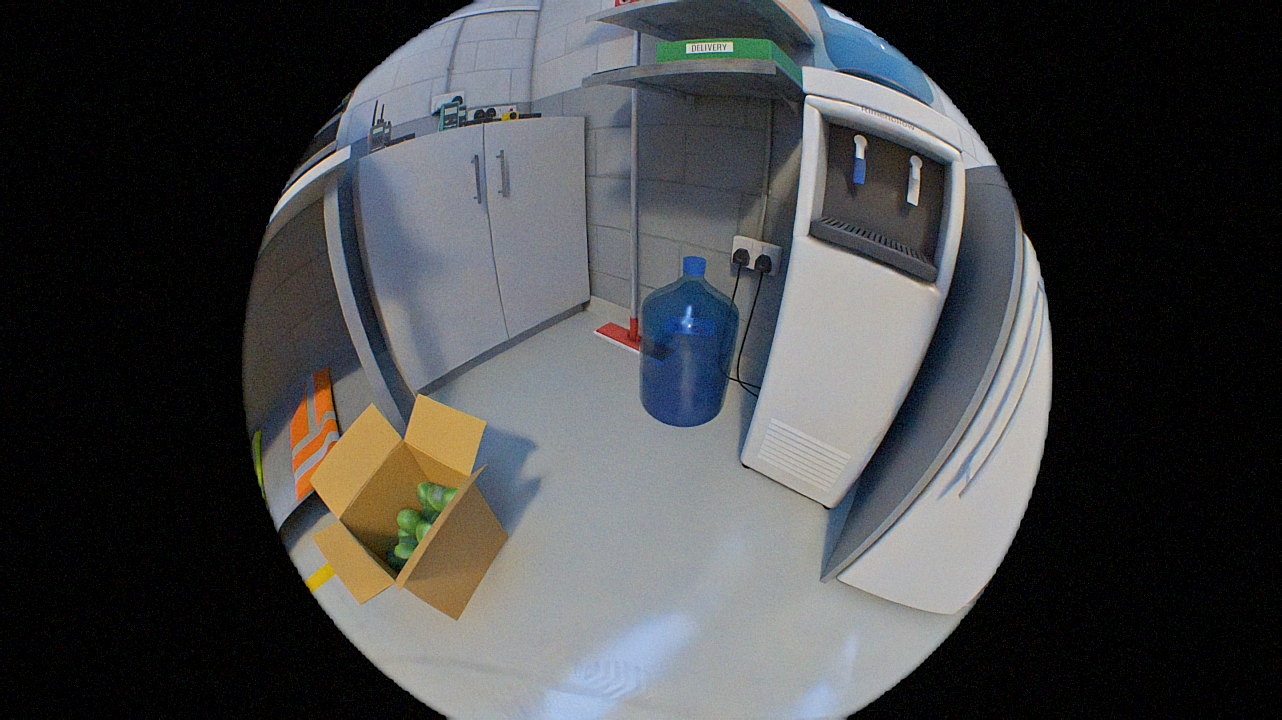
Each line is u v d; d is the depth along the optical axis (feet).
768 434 2.560
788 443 2.467
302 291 2.388
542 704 1.185
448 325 3.392
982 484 0.897
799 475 2.520
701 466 2.975
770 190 2.785
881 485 1.876
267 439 1.691
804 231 1.717
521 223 3.621
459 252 3.150
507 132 2.864
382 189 2.093
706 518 2.541
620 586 2.064
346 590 1.375
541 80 3.581
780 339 2.140
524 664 1.459
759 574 2.107
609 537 2.396
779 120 2.336
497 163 2.990
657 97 2.895
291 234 1.825
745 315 3.656
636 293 4.122
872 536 1.511
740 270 3.279
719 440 3.225
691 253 3.718
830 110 1.208
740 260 3.190
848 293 1.698
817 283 1.802
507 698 1.159
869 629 1.493
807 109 1.292
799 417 2.302
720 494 2.727
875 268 1.520
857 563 1.661
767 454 2.648
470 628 1.606
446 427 1.984
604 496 2.705
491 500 2.578
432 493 1.981
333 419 2.173
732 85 1.962
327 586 1.233
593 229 4.476
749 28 1.574
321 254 2.489
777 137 2.452
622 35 2.538
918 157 1.085
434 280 3.040
